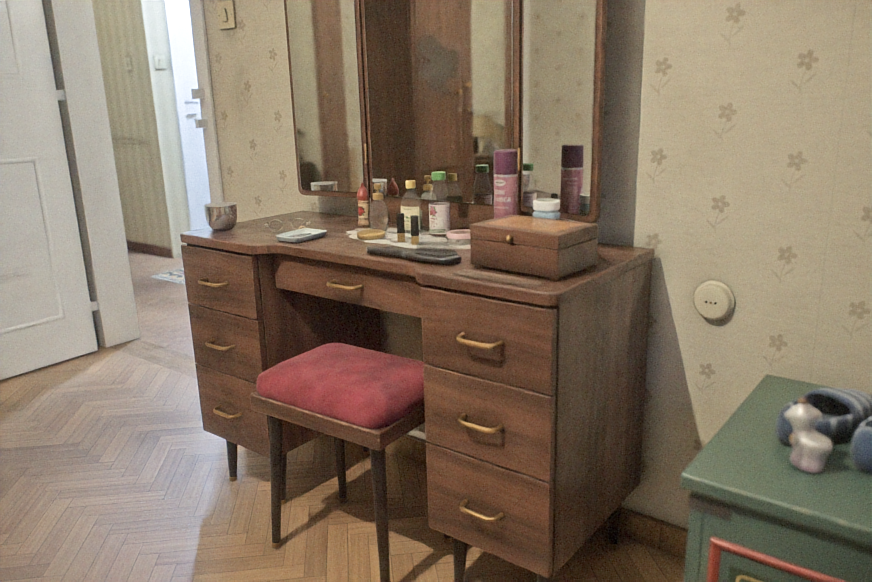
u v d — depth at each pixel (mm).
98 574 1658
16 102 2742
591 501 1460
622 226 1581
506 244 1330
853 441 1052
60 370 2940
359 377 1544
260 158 2278
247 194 2360
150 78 4680
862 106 1256
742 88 1368
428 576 1621
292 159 2188
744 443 1141
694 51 1406
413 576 1622
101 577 1647
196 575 1645
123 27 4737
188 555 1718
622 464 1569
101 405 2587
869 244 1297
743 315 1464
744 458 1095
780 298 1412
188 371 2892
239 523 1843
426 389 1434
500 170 1506
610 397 1461
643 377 1595
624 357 1490
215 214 1838
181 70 4982
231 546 1748
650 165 1512
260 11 2127
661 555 1672
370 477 2049
